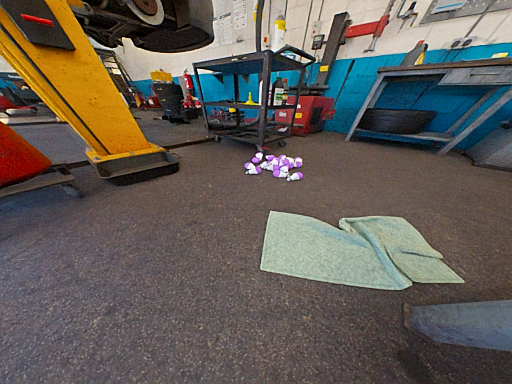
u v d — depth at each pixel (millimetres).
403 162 1274
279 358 291
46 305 353
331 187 872
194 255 475
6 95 5045
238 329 326
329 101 2028
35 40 646
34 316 335
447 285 418
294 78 2321
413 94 1687
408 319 346
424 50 1430
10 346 295
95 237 524
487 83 1090
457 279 429
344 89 2029
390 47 1592
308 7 1787
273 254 482
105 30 1717
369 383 268
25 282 394
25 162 570
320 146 1644
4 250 472
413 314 343
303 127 1911
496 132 1286
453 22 1309
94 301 363
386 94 1814
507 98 1075
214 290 391
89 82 836
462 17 1273
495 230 607
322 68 1912
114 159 934
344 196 793
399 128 1486
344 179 966
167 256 469
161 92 3484
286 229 576
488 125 1505
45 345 298
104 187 804
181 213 643
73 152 1261
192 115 3294
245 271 436
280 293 389
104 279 406
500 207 747
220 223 599
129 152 1097
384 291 400
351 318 348
